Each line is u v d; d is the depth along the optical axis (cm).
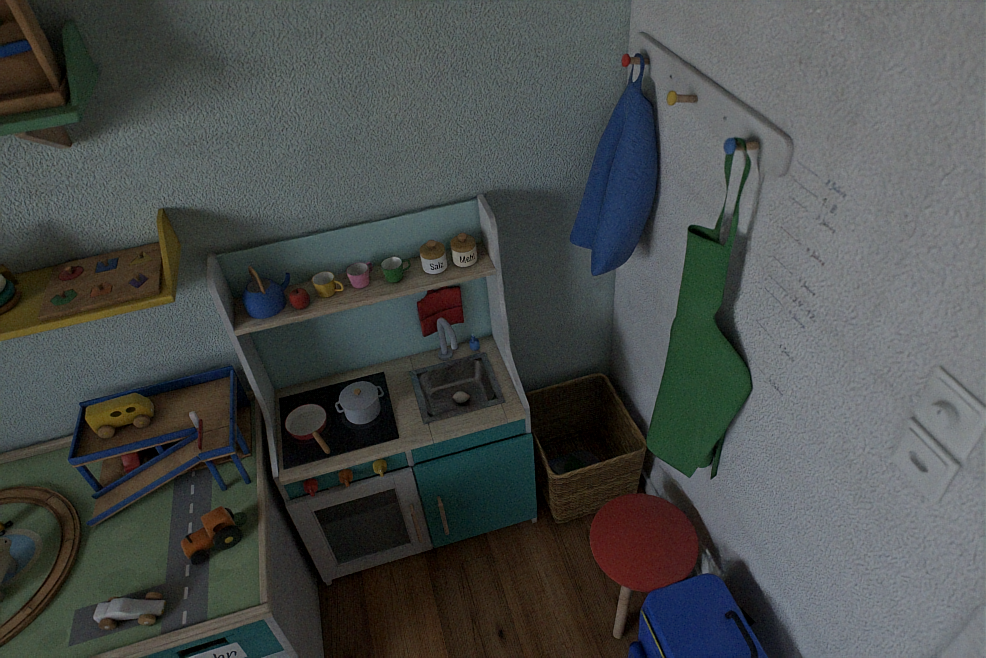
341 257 160.3
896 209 87.0
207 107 132.7
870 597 112.8
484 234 163.4
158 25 121.6
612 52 149.2
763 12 102.9
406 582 193.5
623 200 149.5
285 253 155.4
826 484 117.0
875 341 96.6
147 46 123.2
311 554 179.9
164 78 127.3
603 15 143.4
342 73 135.8
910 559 100.9
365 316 173.5
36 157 129.8
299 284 161.0
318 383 180.9
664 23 132.1
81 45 118.0
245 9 123.8
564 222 175.4
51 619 138.1
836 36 89.8
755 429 136.3
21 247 140.0
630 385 203.2
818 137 97.8
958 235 79.0
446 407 179.0
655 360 179.0
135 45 122.6
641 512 175.5
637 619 180.9
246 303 150.4
